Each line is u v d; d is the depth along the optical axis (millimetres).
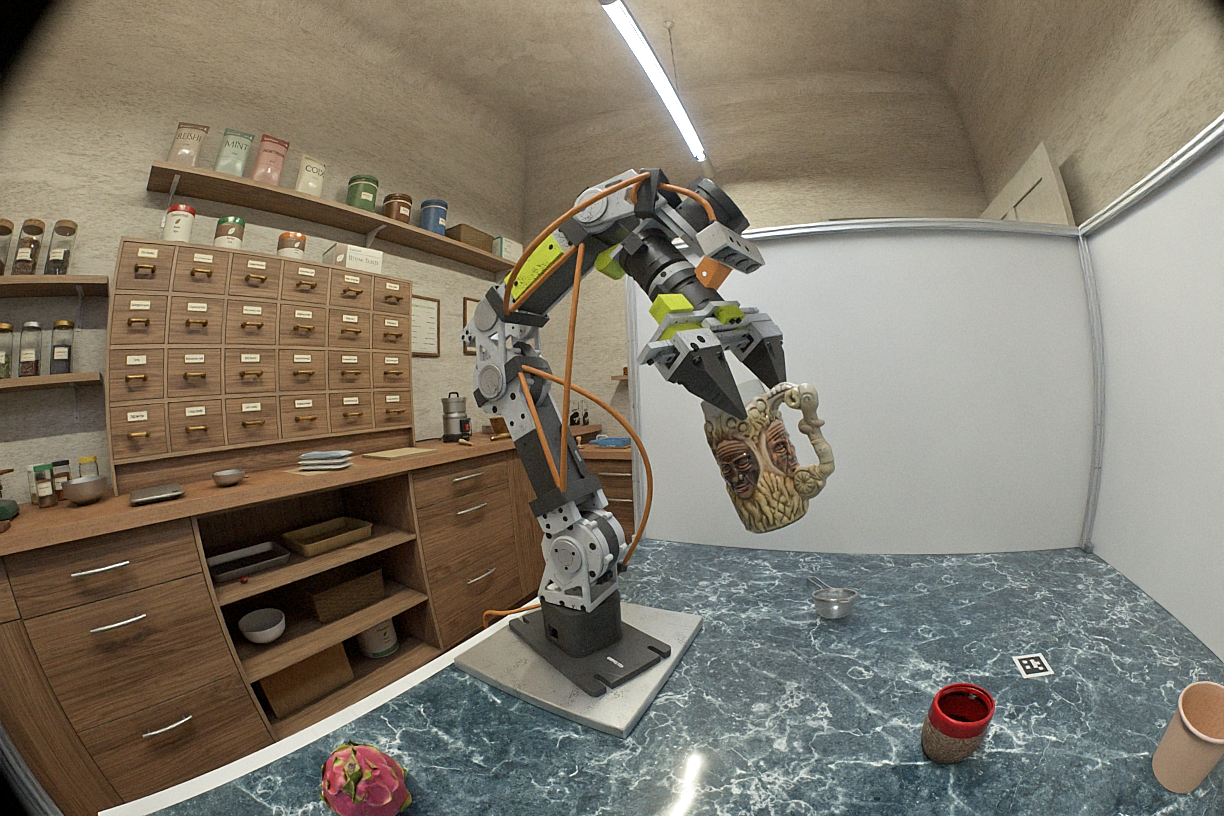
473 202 2313
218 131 765
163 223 674
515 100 2148
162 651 426
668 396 916
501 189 2556
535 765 297
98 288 447
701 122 2253
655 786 273
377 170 1603
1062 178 879
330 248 1327
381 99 1500
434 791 243
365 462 1224
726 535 881
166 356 668
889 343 700
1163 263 231
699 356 327
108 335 461
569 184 2650
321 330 1227
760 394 360
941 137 1675
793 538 815
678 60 1856
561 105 2275
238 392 925
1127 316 361
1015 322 570
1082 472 510
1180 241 177
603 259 434
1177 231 177
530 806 245
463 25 1370
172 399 697
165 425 674
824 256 739
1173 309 230
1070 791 108
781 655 464
